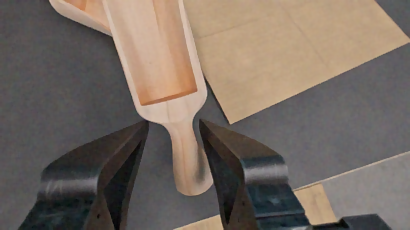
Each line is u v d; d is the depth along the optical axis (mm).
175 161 128
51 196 63
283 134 230
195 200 196
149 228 184
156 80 146
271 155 79
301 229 61
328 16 299
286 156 222
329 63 268
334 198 1093
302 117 241
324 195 315
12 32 235
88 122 210
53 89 218
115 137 97
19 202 179
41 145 197
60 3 211
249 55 258
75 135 204
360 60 276
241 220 76
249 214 68
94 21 205
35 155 193
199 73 116
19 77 218
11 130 199
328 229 65
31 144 196
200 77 117
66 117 209
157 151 208
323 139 234
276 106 242
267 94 241
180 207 192
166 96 149
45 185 62
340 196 1100
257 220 63
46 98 214
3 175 185
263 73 251
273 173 74
